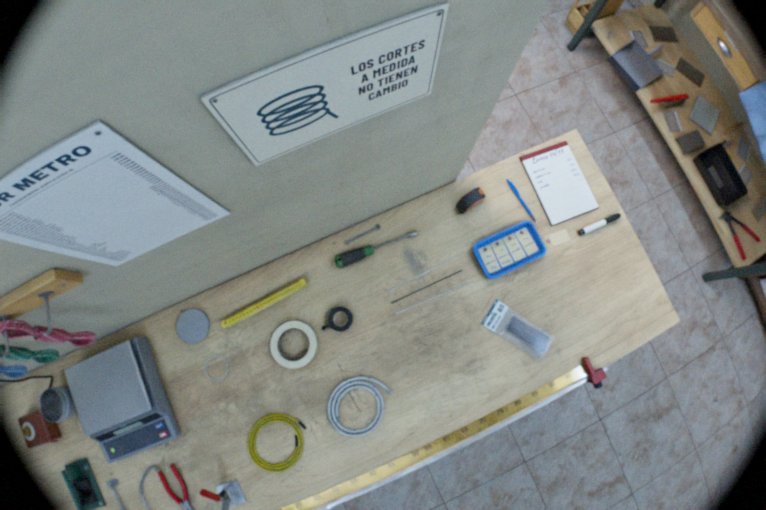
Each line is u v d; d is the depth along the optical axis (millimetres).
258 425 881
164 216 497
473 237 980
